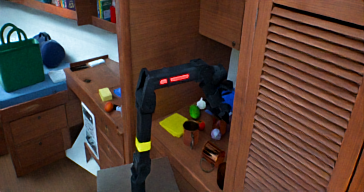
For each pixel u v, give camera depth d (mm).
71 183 2448
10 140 2319
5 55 2168
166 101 1640
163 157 1348
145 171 1104
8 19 3315
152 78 954
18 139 2361
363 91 629
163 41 1475
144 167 1102
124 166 1282
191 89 1759
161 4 1388
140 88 1023
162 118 1646
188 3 1507
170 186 1198
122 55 1323
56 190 2375
